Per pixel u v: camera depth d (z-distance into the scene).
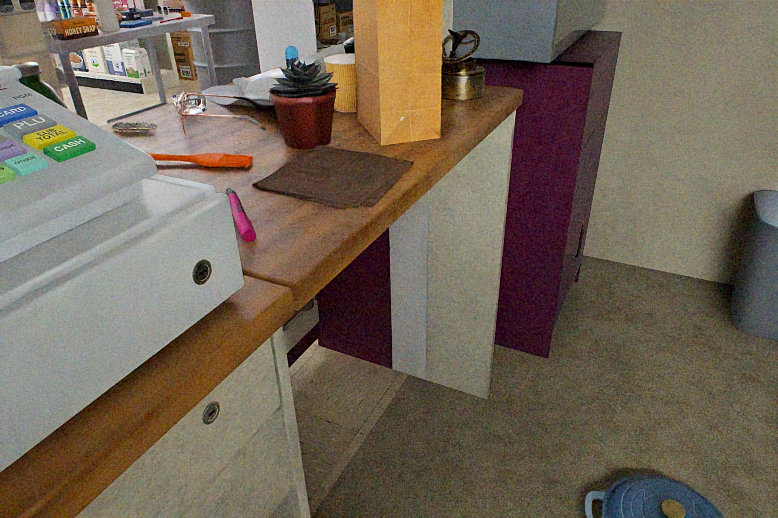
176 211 0.448
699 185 2.084
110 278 0.385
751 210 2.045
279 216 0.690
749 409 1.636
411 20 0.835
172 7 9.273
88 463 0.375
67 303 0.360
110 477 0.393
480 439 1.559
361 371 1.809
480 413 1.642
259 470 0.607
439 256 1.524
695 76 1.930
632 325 1.989
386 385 1.751
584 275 2.279
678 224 2.183
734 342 1.898
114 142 0.447
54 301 0.351
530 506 1.376
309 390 1.738
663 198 2.163
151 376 0.445
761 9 1.767
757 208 1.824
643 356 1.845
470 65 1.124
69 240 0.398
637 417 1.617
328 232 0.651
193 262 0.454
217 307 0.525
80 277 0.365
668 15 1.883
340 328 1.835
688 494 1.297
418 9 0.829
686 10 1.855
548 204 1.595
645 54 1.966
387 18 0.820
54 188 0.387
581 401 1.676
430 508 1.376
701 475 1.443
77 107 2.377
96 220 0.426
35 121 0.433
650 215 2.215
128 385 0.436
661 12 1.888
